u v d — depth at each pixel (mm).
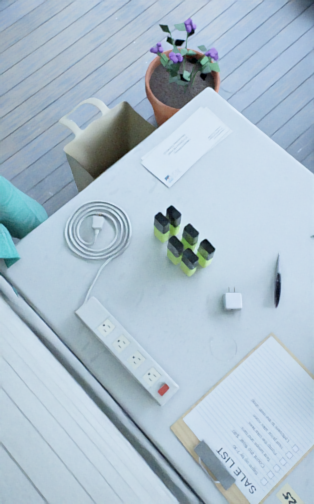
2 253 1072
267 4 2347
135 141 1959
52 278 1131
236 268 1147
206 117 1279
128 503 540
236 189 1215
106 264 1144
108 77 2202
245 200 1206
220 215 1191
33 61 2220
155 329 1096
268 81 2211
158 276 1137
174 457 1012
